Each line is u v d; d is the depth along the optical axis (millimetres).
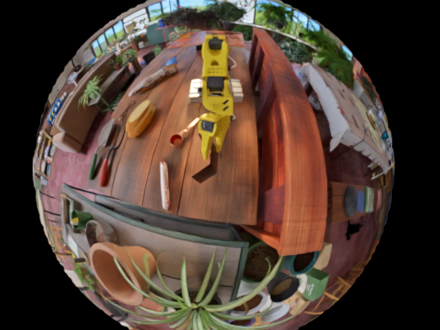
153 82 533
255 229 462
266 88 499
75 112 878
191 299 189
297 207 224
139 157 430
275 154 468
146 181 403
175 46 743
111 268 200
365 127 485
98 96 1082
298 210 222
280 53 437
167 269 289
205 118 258
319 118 1396
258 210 457
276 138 476
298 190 234
